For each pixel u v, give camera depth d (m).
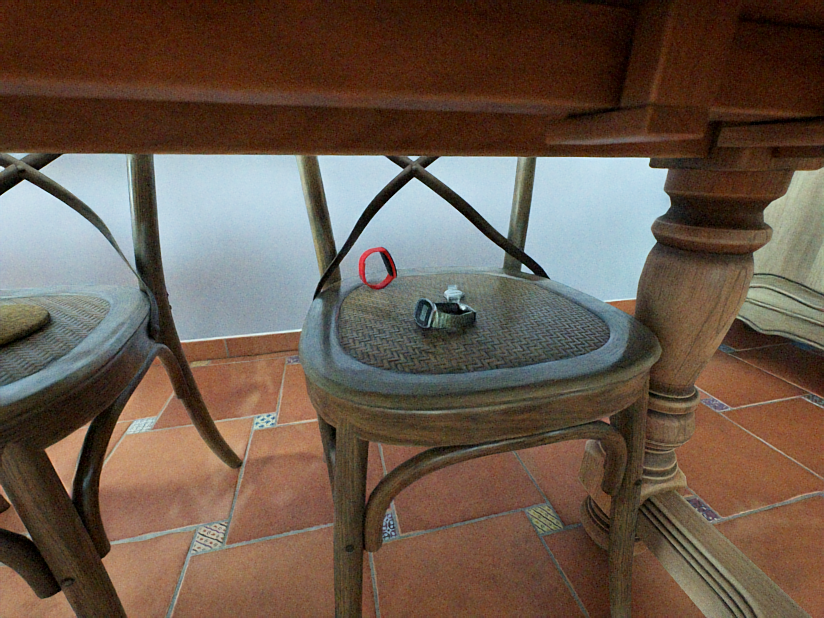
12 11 0.132
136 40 0.142
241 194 1.083
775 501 0.741
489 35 0.171
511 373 0.347
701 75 0.177
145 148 0.265
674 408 0.486
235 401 1.038
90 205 1.005
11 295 0.539
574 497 0.747
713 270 0.411
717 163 0.373
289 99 0.177
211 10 0.144
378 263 1.265
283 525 0.687
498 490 0.762
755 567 0.440
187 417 0.973
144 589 0.584
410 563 0.623
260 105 0.271
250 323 1.238
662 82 0.174
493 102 0.184
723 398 1.061
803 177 0.989
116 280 1.091
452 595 0.578
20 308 0.459
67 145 0.254
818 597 0.577
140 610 0.557
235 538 0.663
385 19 0.159
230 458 0.781
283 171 1.086
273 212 1.123
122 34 0.141
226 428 0.934
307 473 0.801
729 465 0.827
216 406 1.017
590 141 0.229
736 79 0.209
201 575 0.604
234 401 1.038
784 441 0.899
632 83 0.185
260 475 0.795
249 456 0.846
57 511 0.331
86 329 0.438
